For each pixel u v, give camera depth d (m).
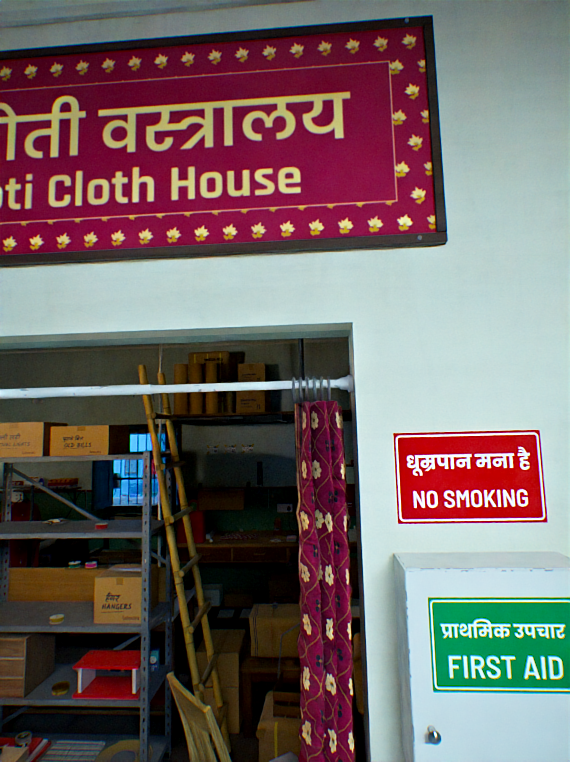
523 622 0.666
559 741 0.646
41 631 2.596
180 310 0.866
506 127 0.863
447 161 0.863
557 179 0.845
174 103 0.905
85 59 0.930
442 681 0.664
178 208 0.880
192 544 2.943
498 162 0.856
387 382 0.824
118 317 0.873
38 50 0.933
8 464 3.139
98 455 2.684
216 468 5.349
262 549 4.597
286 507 5.196
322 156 0.871
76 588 3.050
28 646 2.620
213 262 0.873
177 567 2.599
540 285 0.825
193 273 0.873
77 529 2.748
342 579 0.792
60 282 0.890
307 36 0.902
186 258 0.877
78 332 0.875
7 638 2.611
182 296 0.869
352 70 0.887
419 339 0.829
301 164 0.872
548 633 0.662
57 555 4.764
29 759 2.629
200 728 1.651
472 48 0.885
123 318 0.872
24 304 0.890
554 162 0.849
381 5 0.909
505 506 0.785
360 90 0.881
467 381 0.815
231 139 0.888
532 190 0.846
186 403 4.680
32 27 0.958
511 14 0.888
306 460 0.812
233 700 3.070
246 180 0.877
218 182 0.880
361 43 0.892
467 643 0.668
